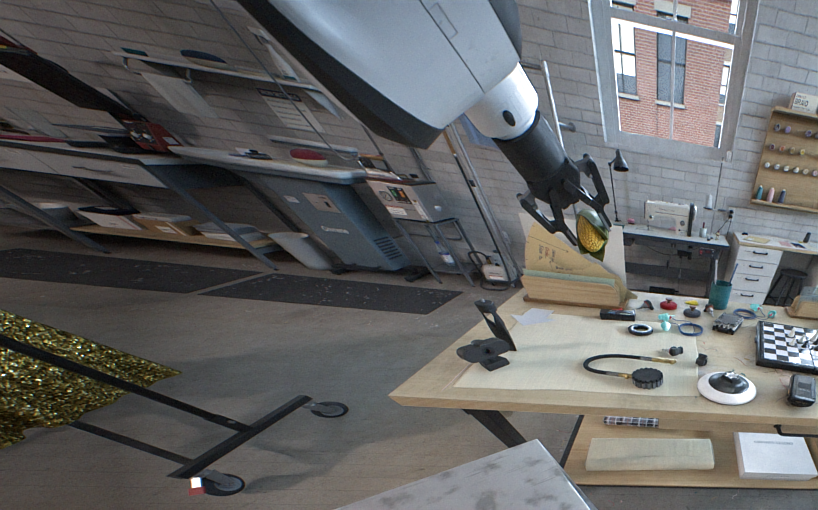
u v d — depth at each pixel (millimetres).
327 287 2362
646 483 1105
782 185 2375
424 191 2154
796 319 984
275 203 2444
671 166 2279
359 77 191
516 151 320
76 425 1041
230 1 1655
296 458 1227
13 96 1888
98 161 1816
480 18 191
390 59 191
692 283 3188
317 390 1526
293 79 1786
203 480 1008
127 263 2245
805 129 2080
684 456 1151
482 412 610
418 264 2936
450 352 598
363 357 1772
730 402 579
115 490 1048
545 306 815
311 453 1253
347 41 178
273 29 164
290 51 175
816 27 1714
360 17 175
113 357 987
